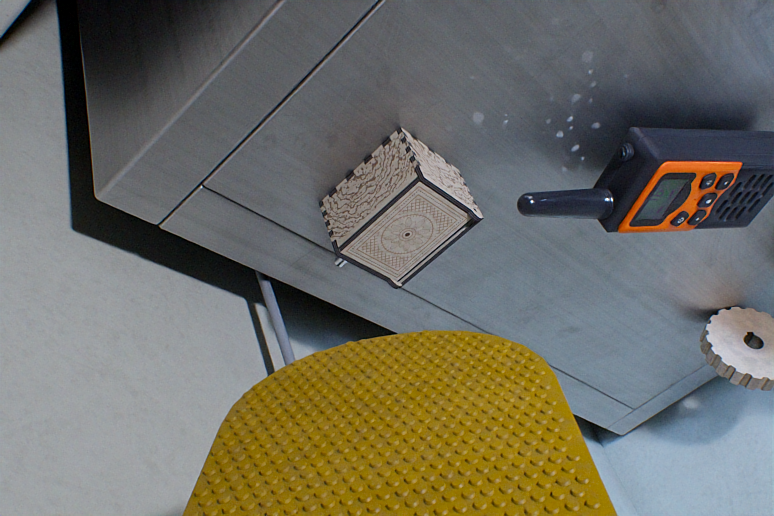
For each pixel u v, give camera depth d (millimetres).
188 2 395
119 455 341
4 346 334
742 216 495
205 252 488
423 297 520
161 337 408
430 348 242
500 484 174
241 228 425
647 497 782
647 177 430
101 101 419
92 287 394
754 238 592
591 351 644
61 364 350
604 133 459
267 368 459
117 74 419
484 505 167
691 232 561
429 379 223
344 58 367
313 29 351
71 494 314
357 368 238
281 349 437
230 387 423
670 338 668
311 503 176
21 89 457
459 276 516
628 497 791
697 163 436
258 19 343
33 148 431
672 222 467
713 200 465
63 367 349
